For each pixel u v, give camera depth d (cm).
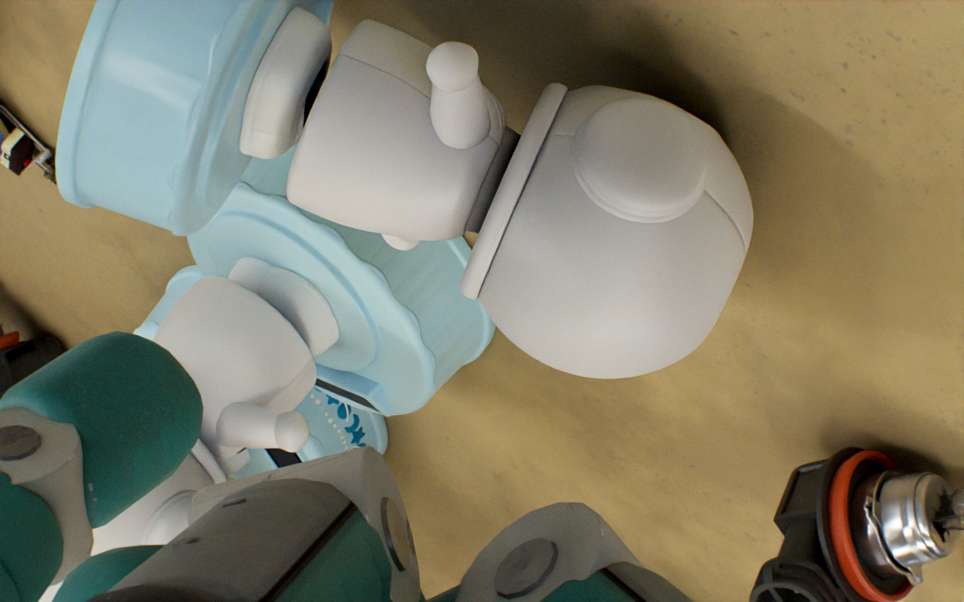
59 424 21.9
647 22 30.4
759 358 35.6
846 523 33.4
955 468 34.2
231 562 13.7
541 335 29.8
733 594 43.4
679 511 42.1
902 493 33.4
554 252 28.9
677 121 29.0
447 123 29.4
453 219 30.3
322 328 39.5
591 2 30.9
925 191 29.2
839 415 35.3
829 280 32.4
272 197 38.3
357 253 37.9
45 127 47.9
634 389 39.3
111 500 22.3
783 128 30.2
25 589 20.4
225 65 28.3
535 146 29.3
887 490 33.7
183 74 28.2
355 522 16.4
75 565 22.0
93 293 54.3
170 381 23.0
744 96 30.3
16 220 53.9
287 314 39.1
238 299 38.3
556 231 28.8
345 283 38.5
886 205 30.0
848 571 33.5
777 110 30.0
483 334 40.8
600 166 28.4
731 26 29.2
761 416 37.0
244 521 15.0
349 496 16.9
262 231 38.9
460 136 29.6
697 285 29.2
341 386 41.5
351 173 29.7
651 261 28.7
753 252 33.2
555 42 32.3
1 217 54.5
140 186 29.6
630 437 40.9
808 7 27.8
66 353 23.2
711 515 41.3
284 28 30.1
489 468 46.5
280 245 38.9
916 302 31.4
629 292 28.8
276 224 38.6
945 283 30.5
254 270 39.7
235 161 31.6
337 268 38.5
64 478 21.3
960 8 25.9
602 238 28.6
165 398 22.9
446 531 51.1
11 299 59.2
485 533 49.6
